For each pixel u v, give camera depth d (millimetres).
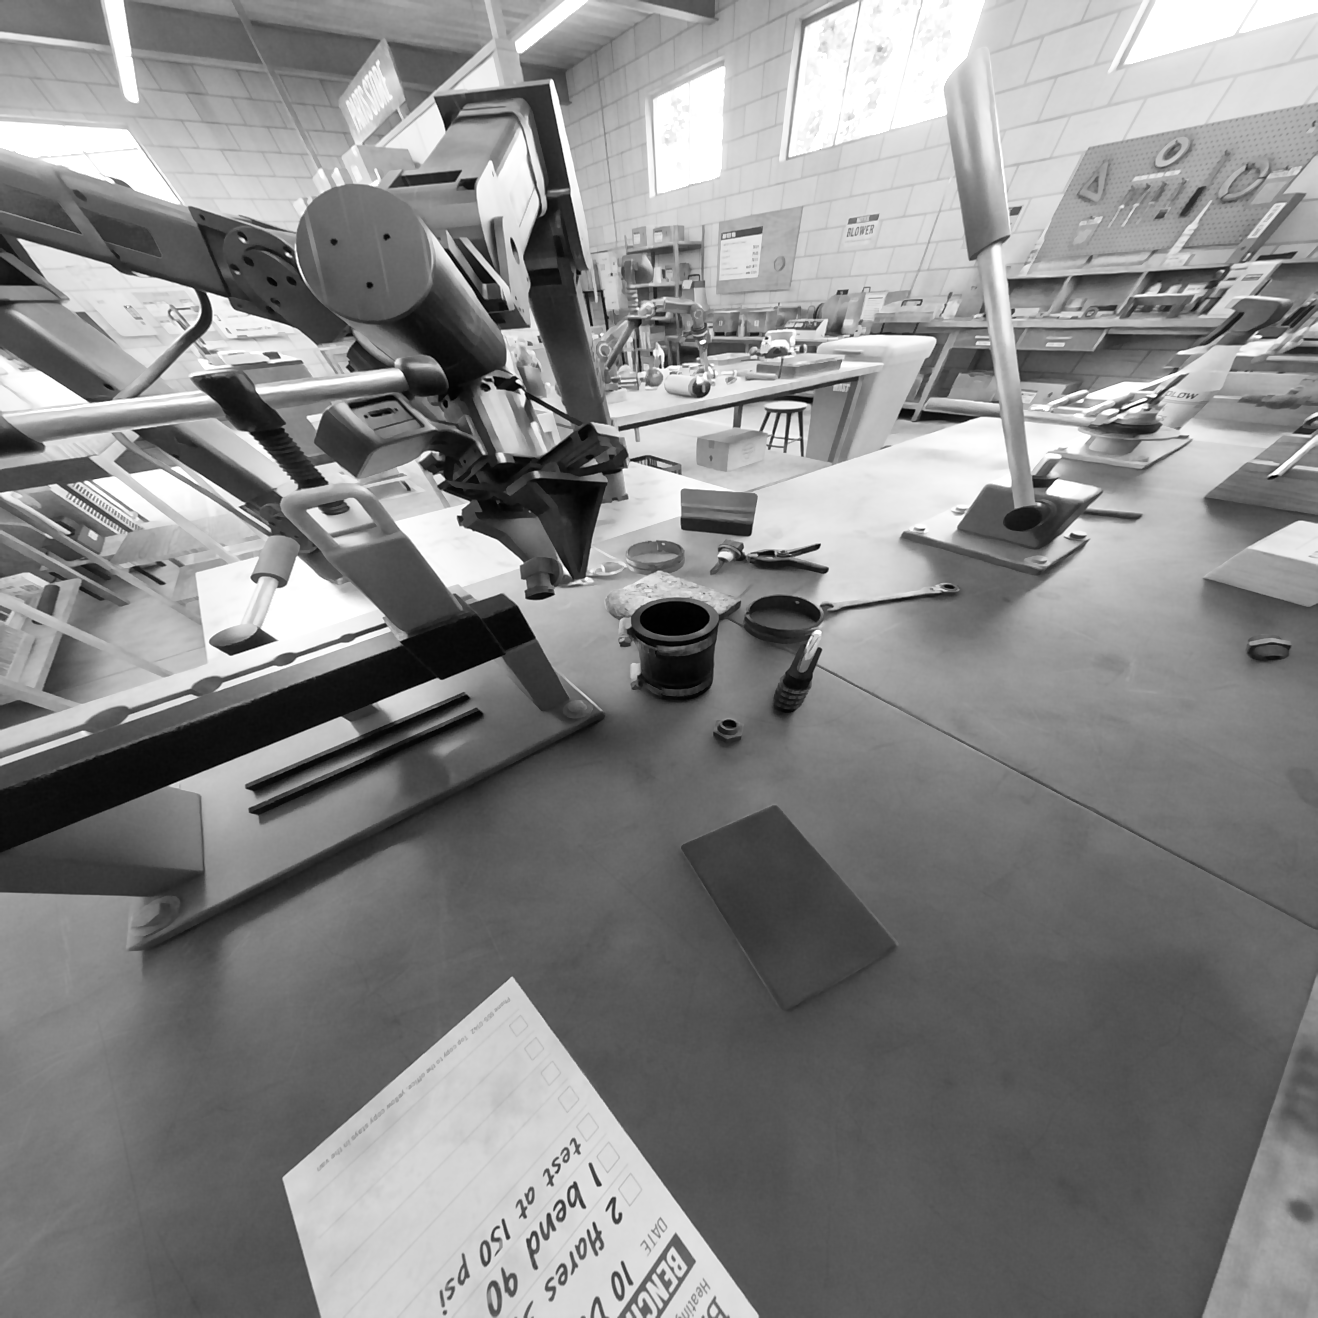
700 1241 144
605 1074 176
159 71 4028
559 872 240
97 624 1962
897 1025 183
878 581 450
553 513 252
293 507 142
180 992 206
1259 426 907
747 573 477
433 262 173
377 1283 141
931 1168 153
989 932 207
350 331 335
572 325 435
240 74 4253
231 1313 139
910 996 190
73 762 161
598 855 246
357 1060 184
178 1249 149
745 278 4702
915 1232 143
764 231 4280
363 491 150
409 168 2794
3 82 3700
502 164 247
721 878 225
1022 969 195
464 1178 157
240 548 2532
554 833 257
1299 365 1243
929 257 3549
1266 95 2235
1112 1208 145
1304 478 494
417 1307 137
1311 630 356
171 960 217
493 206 225
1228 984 187
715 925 215
